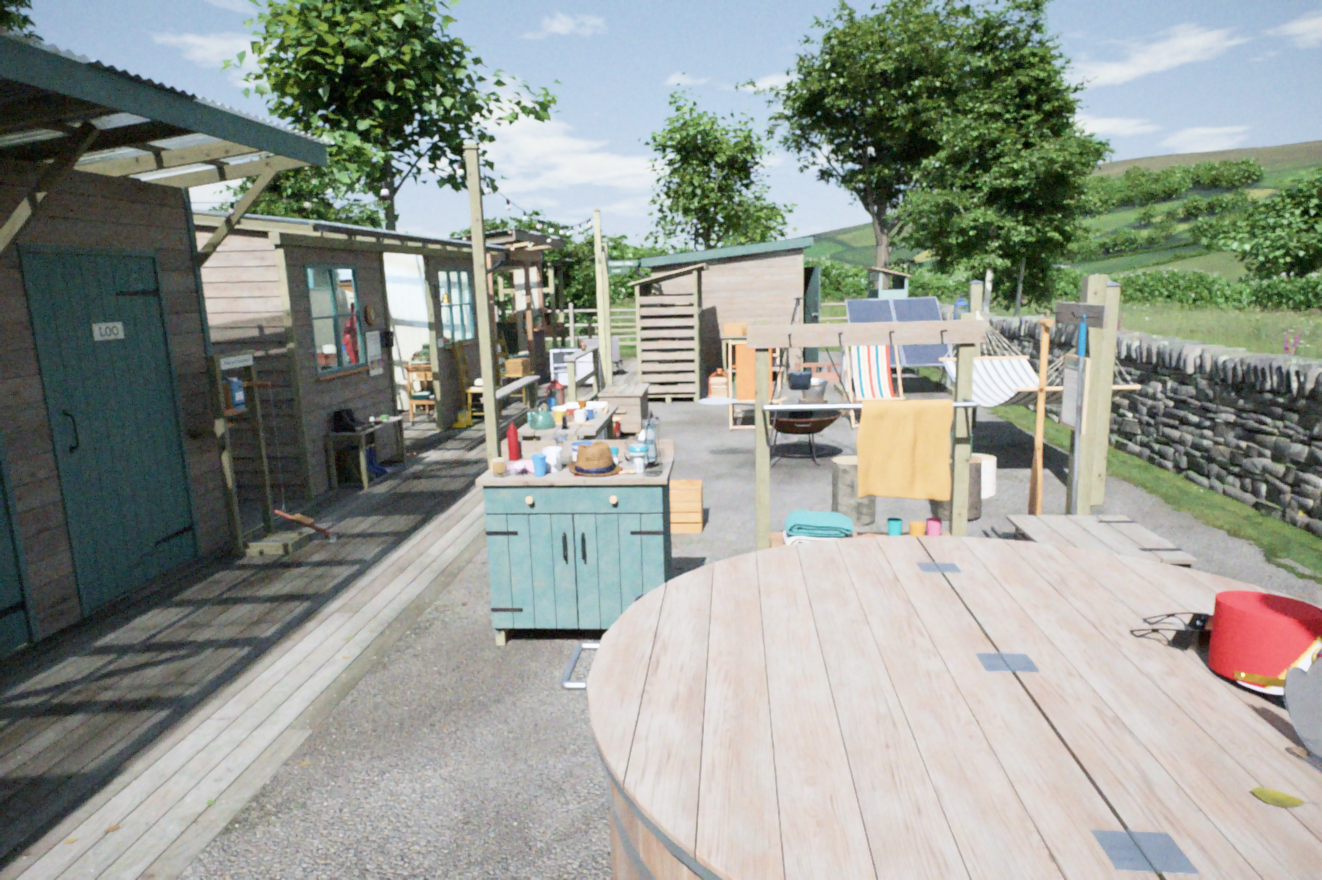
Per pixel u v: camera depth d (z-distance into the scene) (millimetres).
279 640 4302
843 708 1506
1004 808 1221
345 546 5824
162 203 5385
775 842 1158
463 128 39273
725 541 5681
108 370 4910
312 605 4759
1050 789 1263
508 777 3047
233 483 5605
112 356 4942
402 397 11954
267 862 2652
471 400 10990
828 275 48495
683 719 1483
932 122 30174
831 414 8201
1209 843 1144
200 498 5709
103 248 4869
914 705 1511
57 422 4548
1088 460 3888
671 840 1199
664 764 1348
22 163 4364
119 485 4983
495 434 5711
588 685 1617
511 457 4324
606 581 4004
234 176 5605
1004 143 20984
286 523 6444
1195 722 1442
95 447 4806
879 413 3896
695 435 9567
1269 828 1173
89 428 4764
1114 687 1561
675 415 11019
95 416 4809
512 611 4073
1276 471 5934
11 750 3372
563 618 4060
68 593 4608
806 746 1388
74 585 4649
